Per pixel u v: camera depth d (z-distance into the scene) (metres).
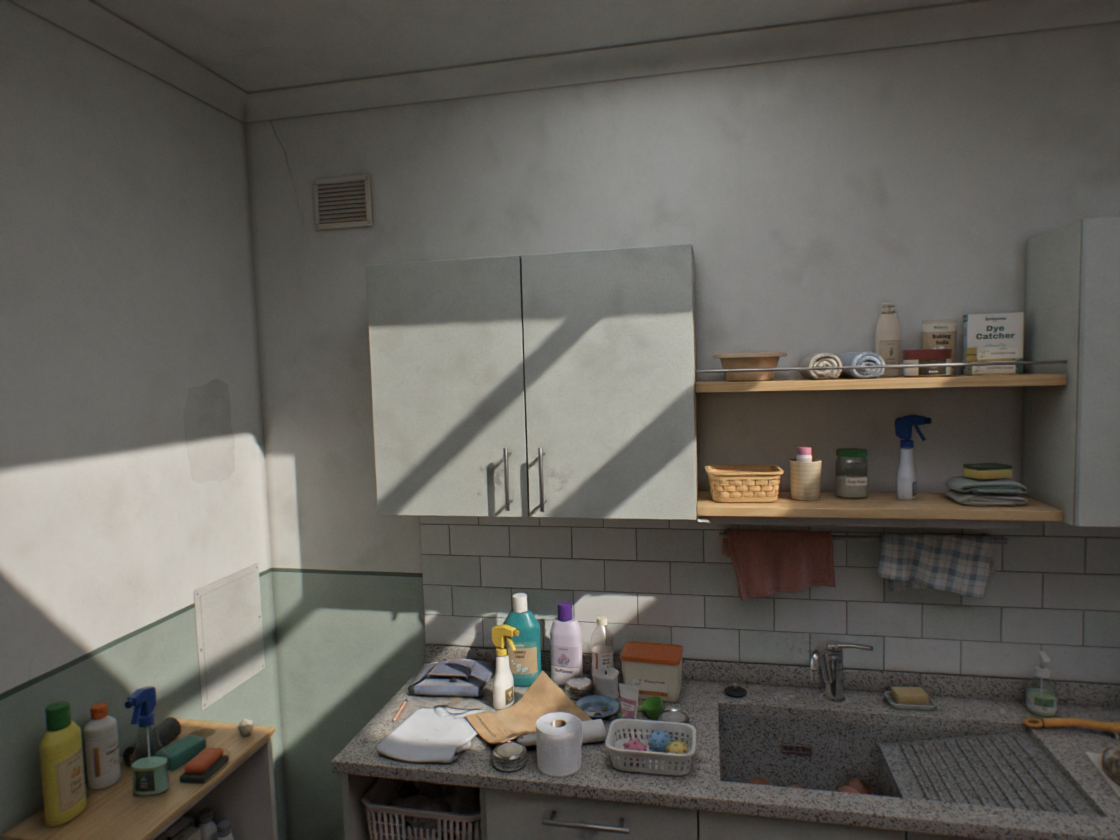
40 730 1.576
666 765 1.615
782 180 1.968
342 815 2.430
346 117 2.224
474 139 2.143
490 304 1.860
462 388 1.895
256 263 2.331
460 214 2.171
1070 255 1.623
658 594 2.123
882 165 1.911
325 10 1.734
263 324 2.344
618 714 1.917
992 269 1.875
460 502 1.922
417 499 1.948
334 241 2.266
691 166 2.016
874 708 1.909
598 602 2.165
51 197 1.619
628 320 1.787
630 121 2.042
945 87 1.864
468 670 2.117
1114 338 1.564
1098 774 1.580
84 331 1.700
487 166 2.141
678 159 2.022
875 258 1.933
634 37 1.923
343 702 2.394
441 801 1.885
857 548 1.992
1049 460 1.737
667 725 1.744
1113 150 1.796
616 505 1.831
